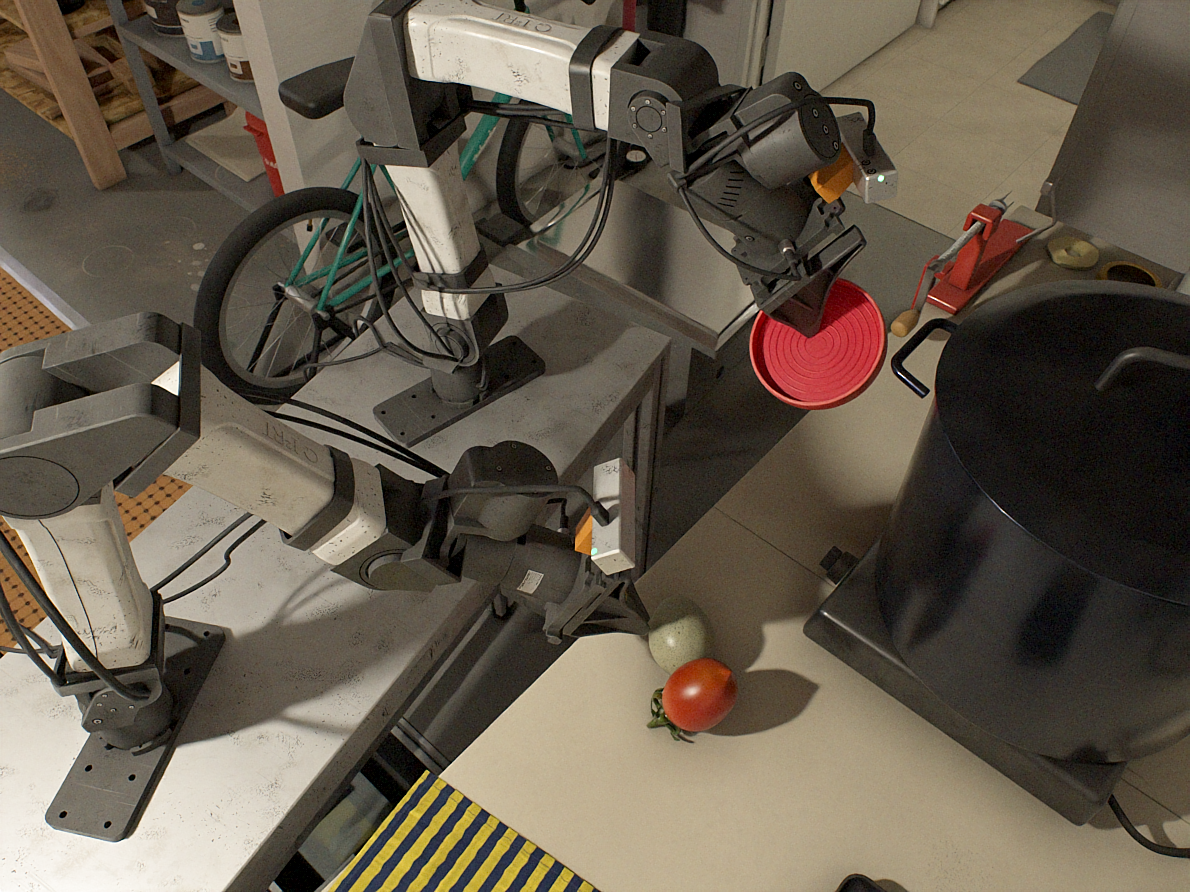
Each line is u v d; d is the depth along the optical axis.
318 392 1.143
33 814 0.823
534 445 1.090
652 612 0.937
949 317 1.211
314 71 1.895
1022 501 0.624
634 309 2.155
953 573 0.706
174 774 0.845
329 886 0.774
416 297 1.252
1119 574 0.591
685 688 0.815
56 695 0.893
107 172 2.860
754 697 0.880
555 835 0.800
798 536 0.995
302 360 2.391
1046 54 3.400
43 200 2.847
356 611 0.951
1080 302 0.738
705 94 0.733
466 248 0.964
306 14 2.075
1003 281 1.256
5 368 0.596
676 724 0.830
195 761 0.853
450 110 0.884
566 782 0.829
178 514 1.027
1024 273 1.266
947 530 0.698
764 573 0.966
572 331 1.211
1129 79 2.188
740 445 2.235
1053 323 0.721
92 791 0.825
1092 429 0.649
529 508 0.729
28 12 2.486
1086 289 0.753
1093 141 2.318
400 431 1.090
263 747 0.861
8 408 0.573
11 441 0.554
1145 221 2.341
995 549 0.655
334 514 0.680
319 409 0.816
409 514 0.742
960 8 3.623
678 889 0.773
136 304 2.550
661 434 1.331
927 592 0.747
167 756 0.856
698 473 2.181
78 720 0.877
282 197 1.948
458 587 0.969
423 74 0.804
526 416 1.118
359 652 0.922
